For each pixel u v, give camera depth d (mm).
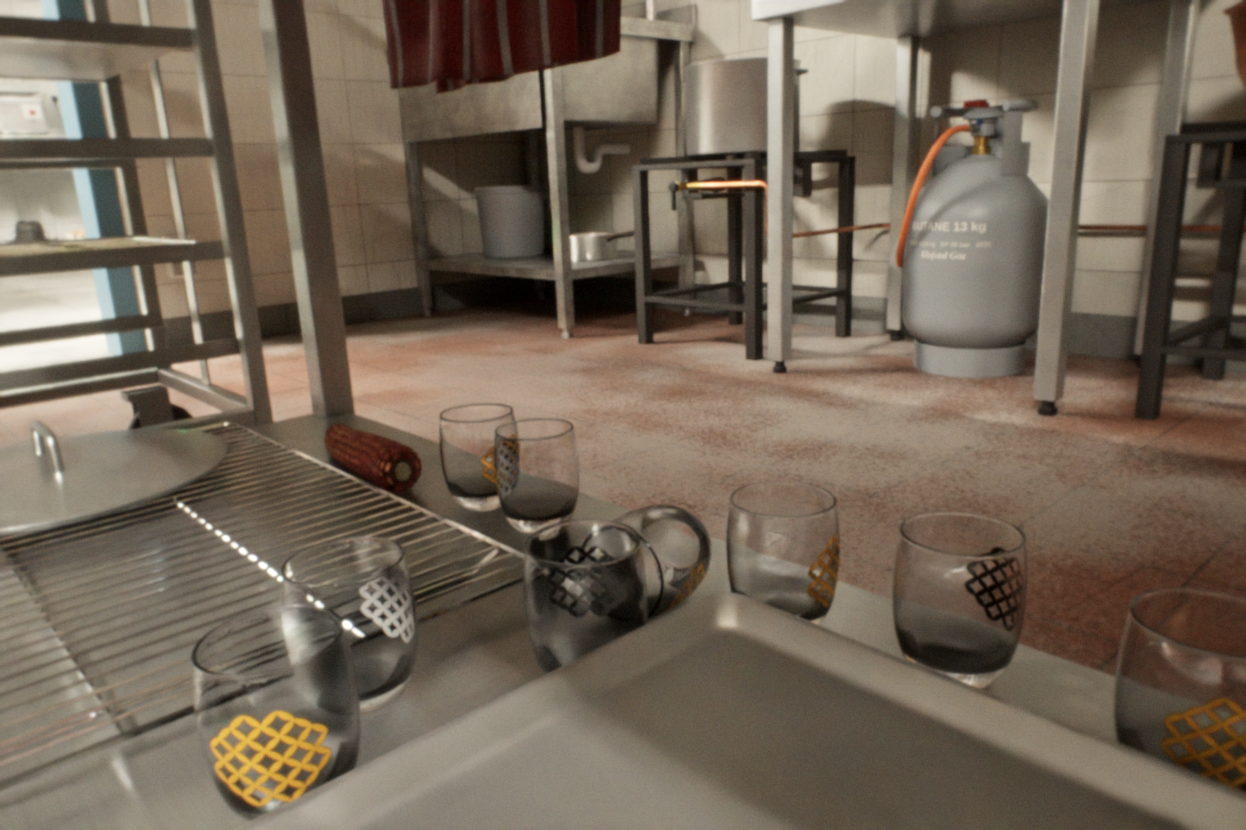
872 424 1618
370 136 3020
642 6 2910
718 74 2192
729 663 441
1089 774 345
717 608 475
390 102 3049
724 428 1632
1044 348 1595
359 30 2936
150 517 732
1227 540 1070
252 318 1197
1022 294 1870
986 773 354
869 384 1918
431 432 1687
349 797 340
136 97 2531
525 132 3389
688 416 1723
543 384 2048
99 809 408
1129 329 2034
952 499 1239
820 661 433
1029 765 357
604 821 336
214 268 2748
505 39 836
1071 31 1459
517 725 389
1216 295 1791
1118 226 1975
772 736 383
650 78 2724
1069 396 1753
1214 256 1884
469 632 555
